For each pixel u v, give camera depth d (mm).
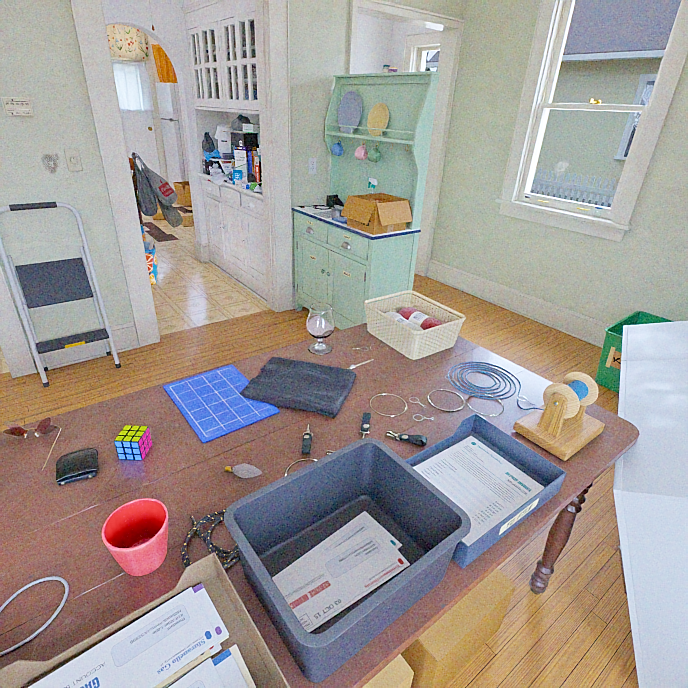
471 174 3829
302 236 3259
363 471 918
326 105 3119
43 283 2429
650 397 1392
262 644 634
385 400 1275
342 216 3007
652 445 1185
